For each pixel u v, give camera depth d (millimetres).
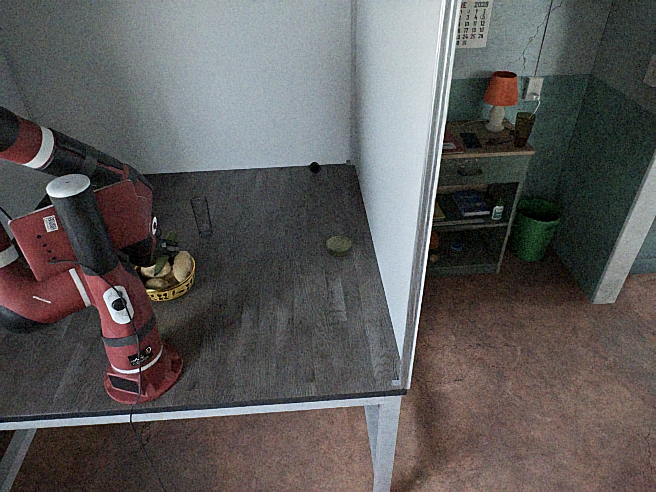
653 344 2307
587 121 2476
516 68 2371
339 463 1875
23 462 1899
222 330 1443
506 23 2238
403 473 1837
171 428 2010
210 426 2014
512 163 2277
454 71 2358
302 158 2233
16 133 895
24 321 1054
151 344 1224
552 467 1839
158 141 2131
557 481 1796
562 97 2481
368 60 1613
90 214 980
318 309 1505
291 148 2198
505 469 1839
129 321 1151
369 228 1843
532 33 2273
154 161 2189
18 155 922
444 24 712
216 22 1849
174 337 1425
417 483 1805
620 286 2462
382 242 1546
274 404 1265
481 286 2660
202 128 2109
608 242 2368
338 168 2227
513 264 2805
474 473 1830
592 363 2226
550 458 1868
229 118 2089
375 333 1421
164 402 1247
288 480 1826
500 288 2644
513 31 2263
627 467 1830
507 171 2302
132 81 1963
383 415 1350
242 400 1247
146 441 1964
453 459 1877
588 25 2268
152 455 1915
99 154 1080
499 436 1948
